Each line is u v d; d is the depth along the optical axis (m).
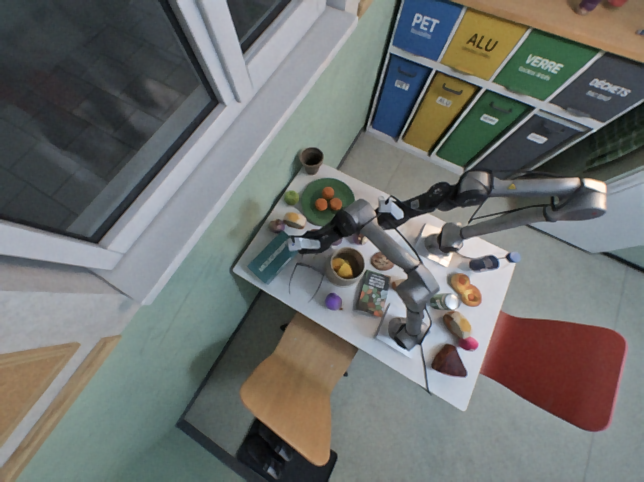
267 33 0.575
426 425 1.366
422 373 0.789
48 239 0.375
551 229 1.594
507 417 1.370
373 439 1.351
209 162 0.588
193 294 0.770
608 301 1.545
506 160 1.565
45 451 0.521
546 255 1.641
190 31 0.415
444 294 0.766
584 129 1.191
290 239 0.578
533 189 0.457
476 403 1.393
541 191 0.452
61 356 0.428
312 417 0.804
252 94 0.634
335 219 0.539
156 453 1.118
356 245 0.922
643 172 1.040
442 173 1.845
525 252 1.650
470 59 1.161
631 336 1.482
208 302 0.907
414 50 1.248
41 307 0.362
